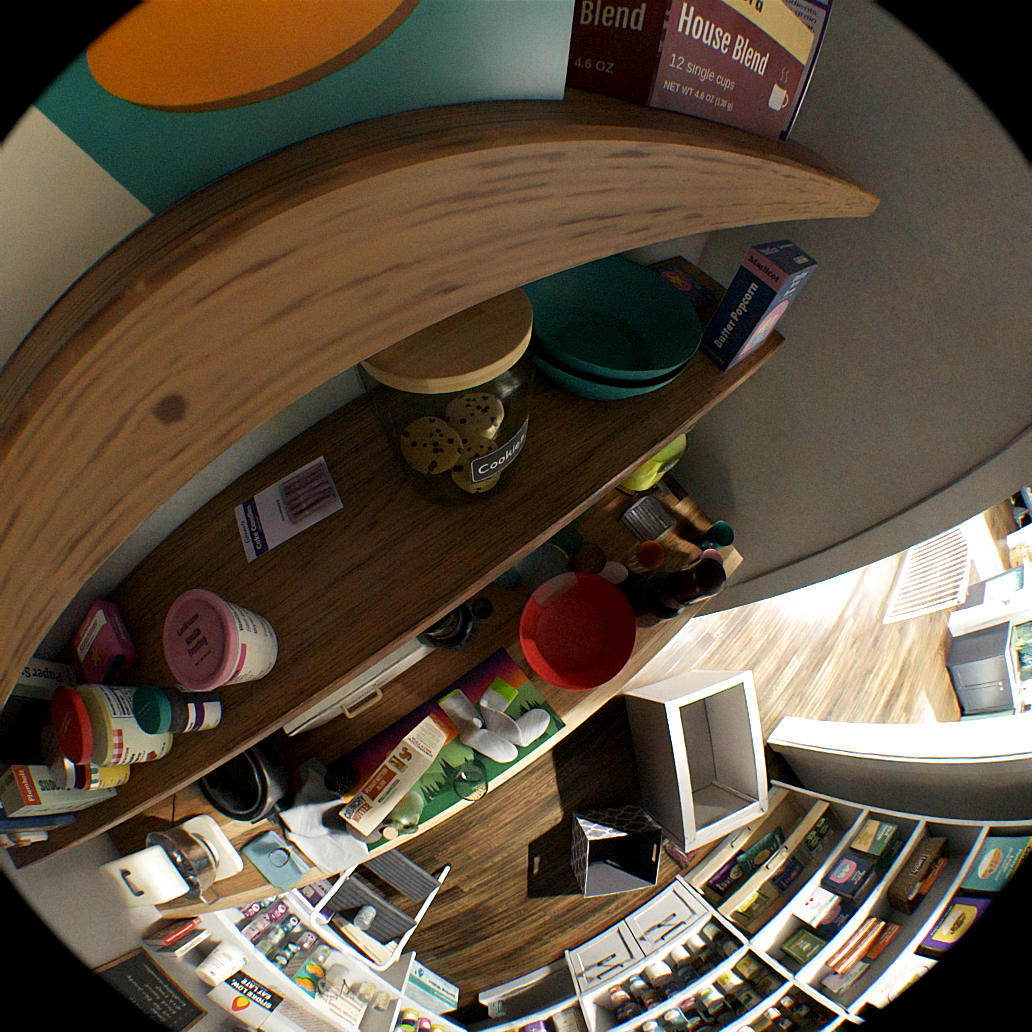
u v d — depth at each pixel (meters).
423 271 0.062
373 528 0.369
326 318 0.057
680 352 0.373
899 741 0.726
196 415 0.051
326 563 0.353
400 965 0.869
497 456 0.305
